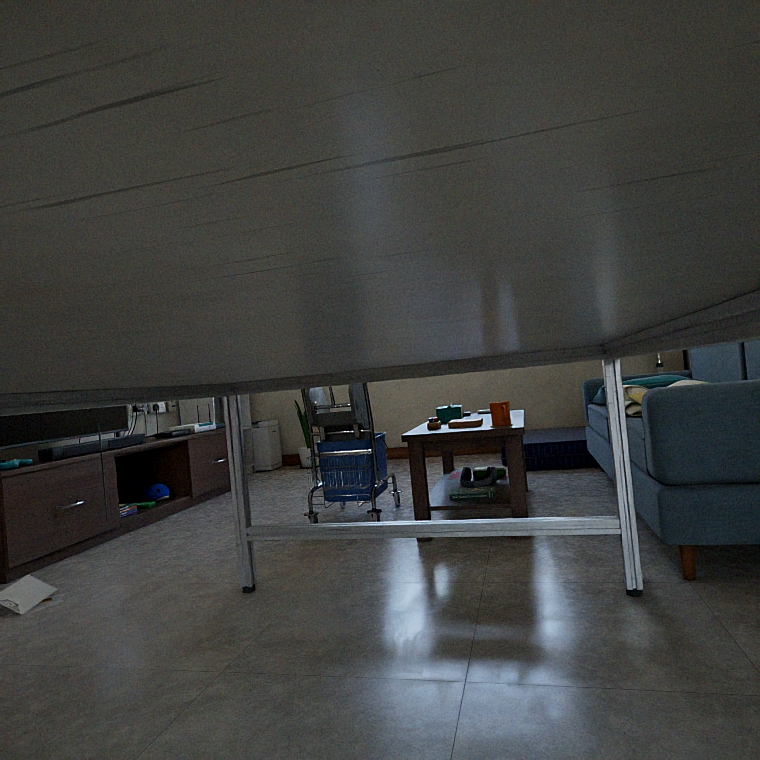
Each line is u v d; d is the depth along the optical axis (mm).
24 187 126
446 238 208
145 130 105
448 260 248
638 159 146
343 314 397
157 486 3492
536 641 1398
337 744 1070
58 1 71
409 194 155
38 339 377
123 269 209
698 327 716
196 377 1200
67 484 2646
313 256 217
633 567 1615
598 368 4537
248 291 276
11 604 1968
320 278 261
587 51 93
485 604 1650
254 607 1799
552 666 1275
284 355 768
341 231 186
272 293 287
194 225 165
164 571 2282
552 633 1432
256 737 1117
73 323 323
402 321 479
